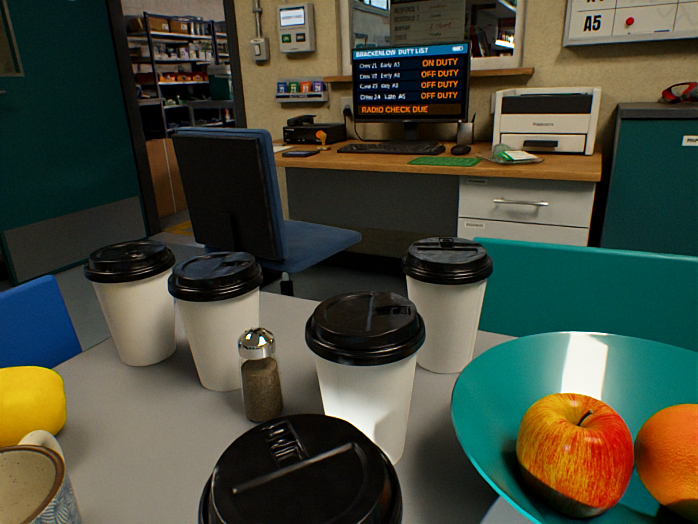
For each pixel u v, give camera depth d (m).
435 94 2.102
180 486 0.381
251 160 1.475
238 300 0.460
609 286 0.663
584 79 2.024
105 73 3.047
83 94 2.935
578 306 0.684
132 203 3.348
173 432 0.441
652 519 0.331
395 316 0.357
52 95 2.770
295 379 0.512
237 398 0.485
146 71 6.729
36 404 0.404
